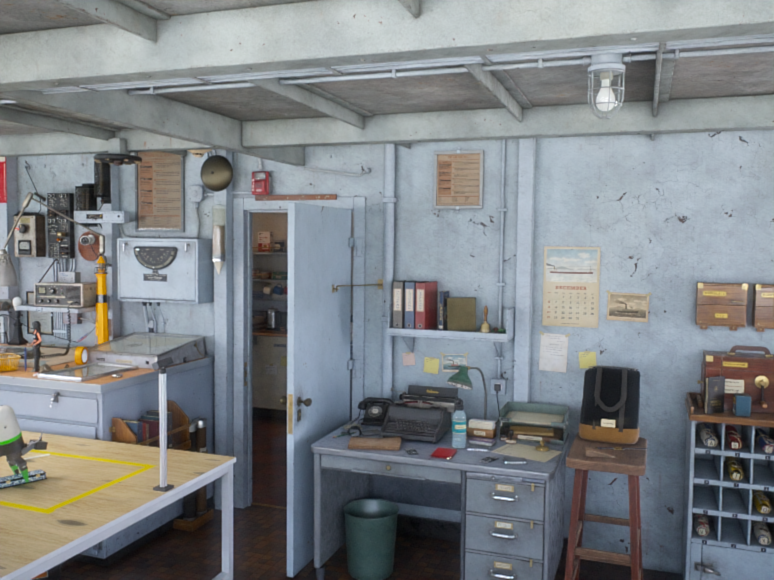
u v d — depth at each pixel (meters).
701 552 3.505
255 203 4.599
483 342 4.168
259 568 3.883
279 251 7.440
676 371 3.832
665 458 3.874
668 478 3.874
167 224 4.829
